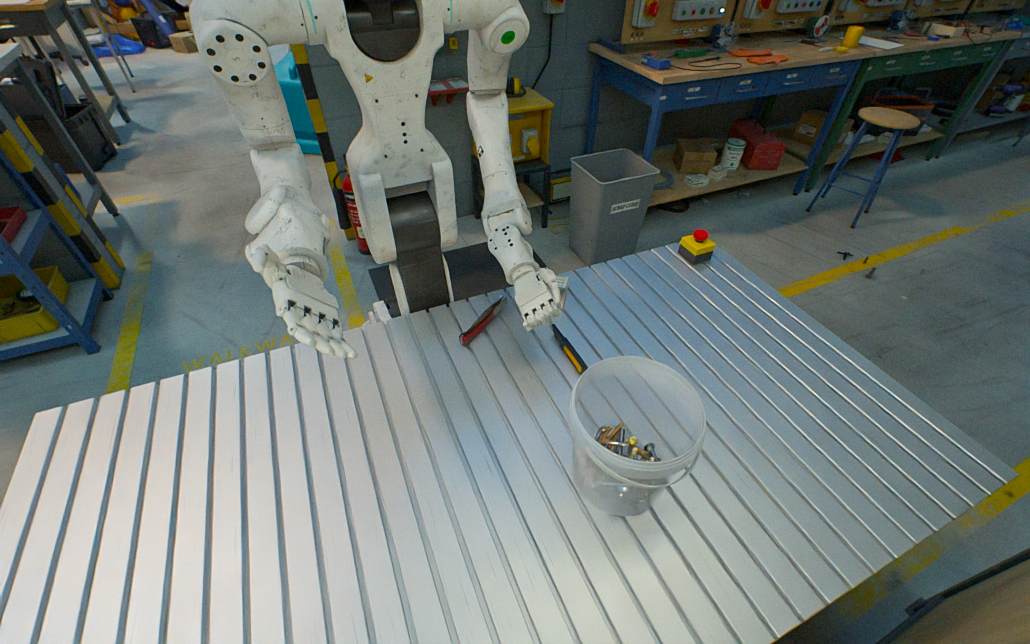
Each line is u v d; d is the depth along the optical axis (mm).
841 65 2604
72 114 3178
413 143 916
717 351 1065
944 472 850
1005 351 2148
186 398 936
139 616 648
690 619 665
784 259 2646
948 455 877
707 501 796
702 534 762
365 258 2536
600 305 1166
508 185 1055
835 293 2430
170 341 2042
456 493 793
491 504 781
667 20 2358
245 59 701
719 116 3286
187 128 3774
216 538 728
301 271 595
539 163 2559
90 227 2189
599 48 2462
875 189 2957
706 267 1299
